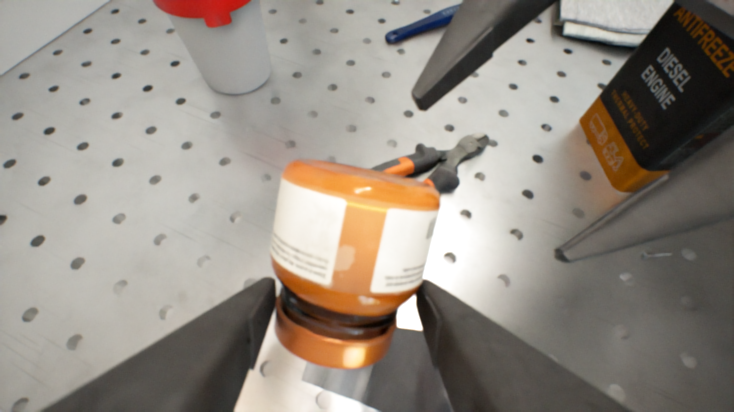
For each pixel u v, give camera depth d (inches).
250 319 4.16
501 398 2.82
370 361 4.85
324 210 4.08
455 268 12.30
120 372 2.98
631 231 3.90
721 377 10.68
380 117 15.78
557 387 2.93
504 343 3.64
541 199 13.75
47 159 14.40
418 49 18.17
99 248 12.49
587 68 17.61
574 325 11.39
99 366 10.61
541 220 13.29
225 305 4.40
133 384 2.83
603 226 4.03
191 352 3.32
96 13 19.34
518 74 17.32
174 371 3.02
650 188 3.89
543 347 11.04
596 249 4.03
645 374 10.69
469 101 16.35
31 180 13.88
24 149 14.63
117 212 13.22
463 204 13.59
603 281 12.13
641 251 12.71
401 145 15.00
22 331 11.08
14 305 11.47
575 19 18.41
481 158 14.71
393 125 15.56
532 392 2.86
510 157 14.76
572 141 15.23
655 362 10.87
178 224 13.01
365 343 4.66
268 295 5.02
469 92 16.65
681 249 12.77
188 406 2.71
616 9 18.73
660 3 19.05
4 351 10.78
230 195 13.66
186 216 13.17
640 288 12.03
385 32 18.83
